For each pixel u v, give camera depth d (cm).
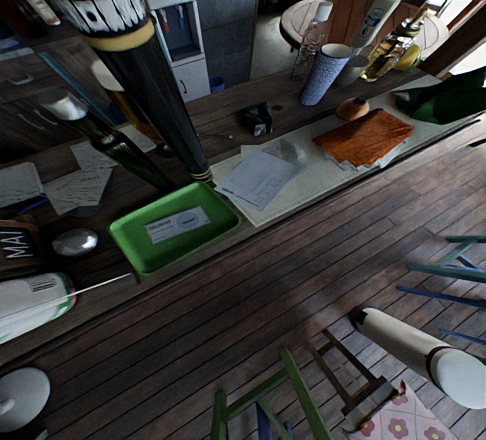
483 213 129.3
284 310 105.3
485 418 87.7
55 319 27.3
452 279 112.1
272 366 95.2
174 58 100.5
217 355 97.0
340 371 94.5
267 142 40.6
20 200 33.8
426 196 134.4
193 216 33.2
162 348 98.1
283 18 95.3
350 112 40.3
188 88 123.3
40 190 34.9
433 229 124.6
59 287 25.9
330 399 90.2
